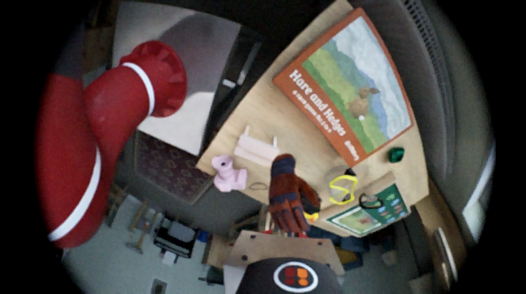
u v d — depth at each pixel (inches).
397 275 48.75
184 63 10.93
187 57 10.58
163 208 103.65
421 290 27.79
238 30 9.21
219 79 11.93
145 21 7.91
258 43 28.96
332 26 7.96
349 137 13.43
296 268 2.71
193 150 17.49
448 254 15.12
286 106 14.37
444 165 17.50
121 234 77.85
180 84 11.84
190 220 110.24
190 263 102.65
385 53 8.01
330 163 18.68
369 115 11.68
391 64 8.42
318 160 18.51
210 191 77.08
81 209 2.47
